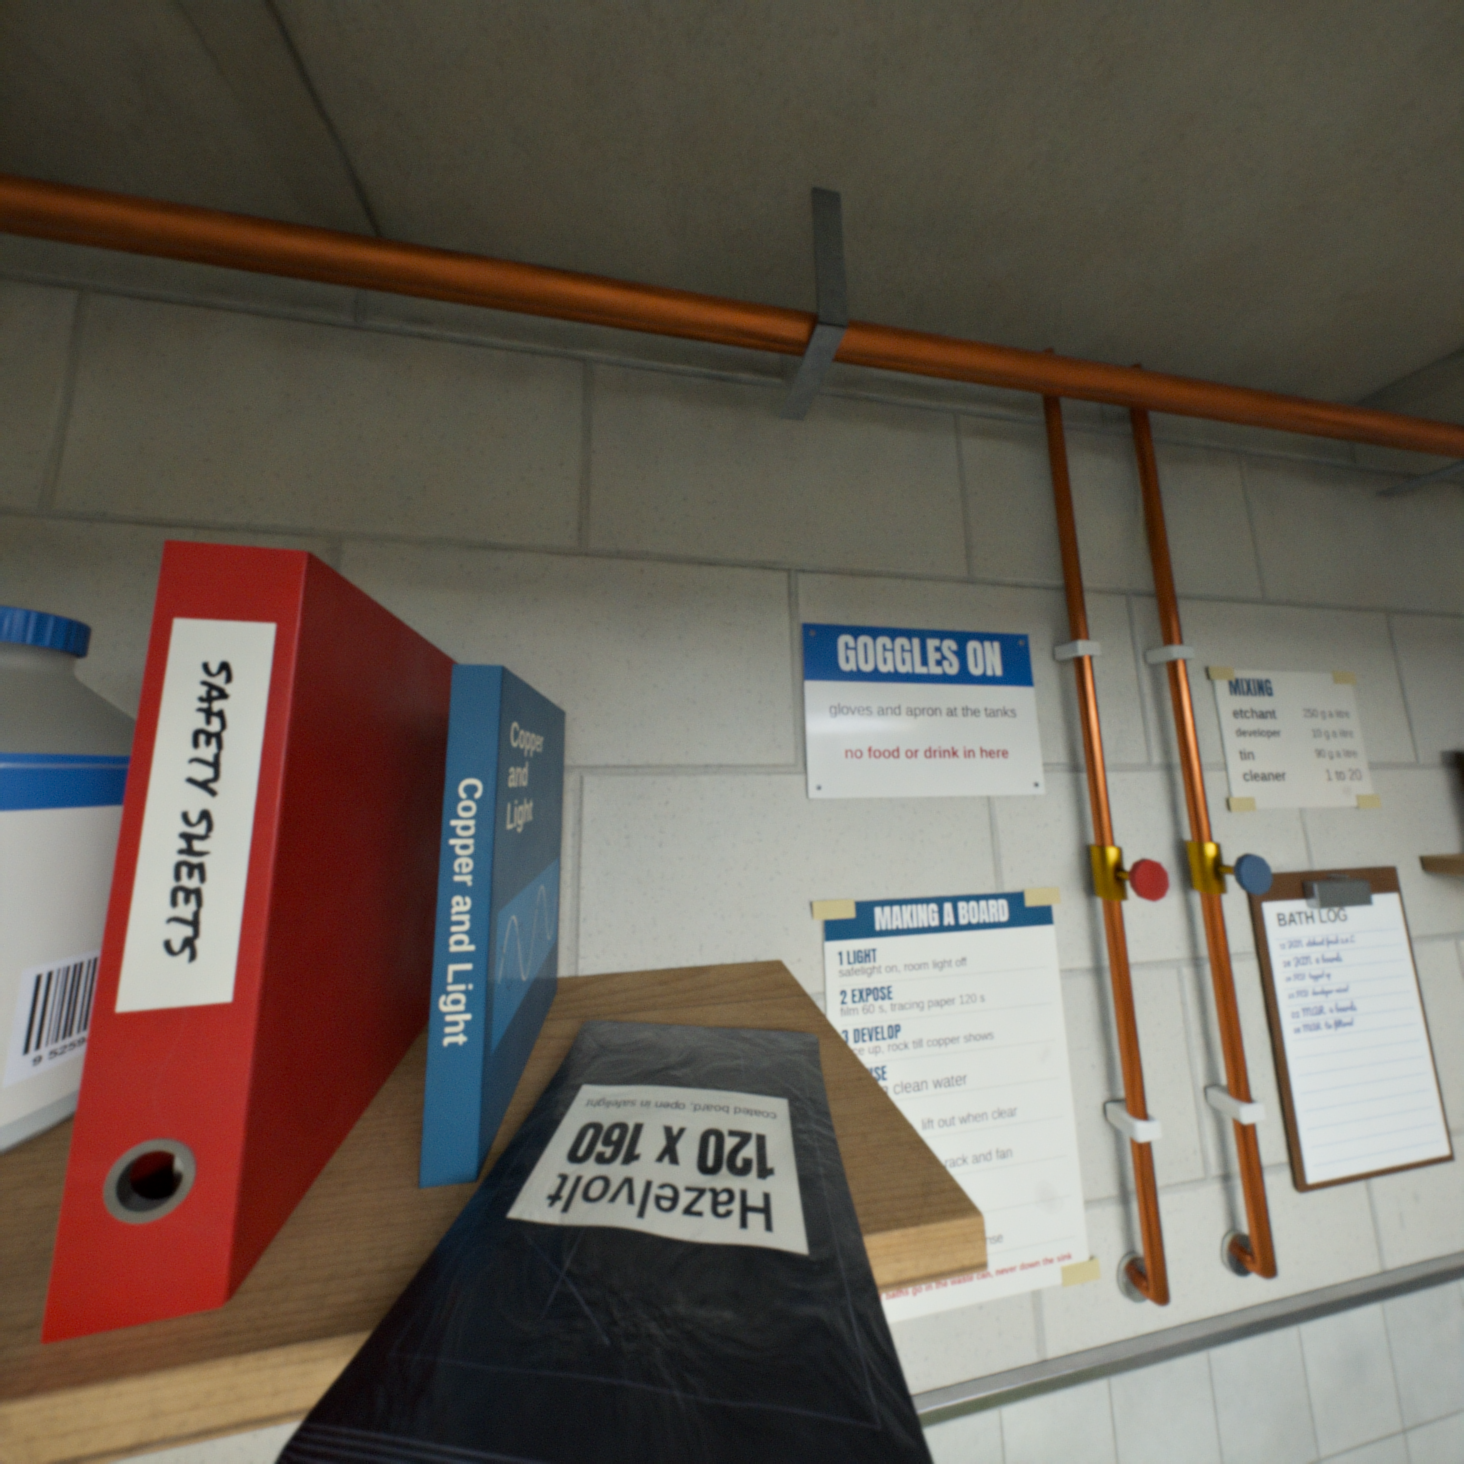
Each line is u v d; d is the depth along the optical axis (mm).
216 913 140
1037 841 424
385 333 382
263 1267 140
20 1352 120
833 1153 172
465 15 262
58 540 323
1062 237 374
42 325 339
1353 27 269
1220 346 471
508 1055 206
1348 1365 401
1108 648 467
